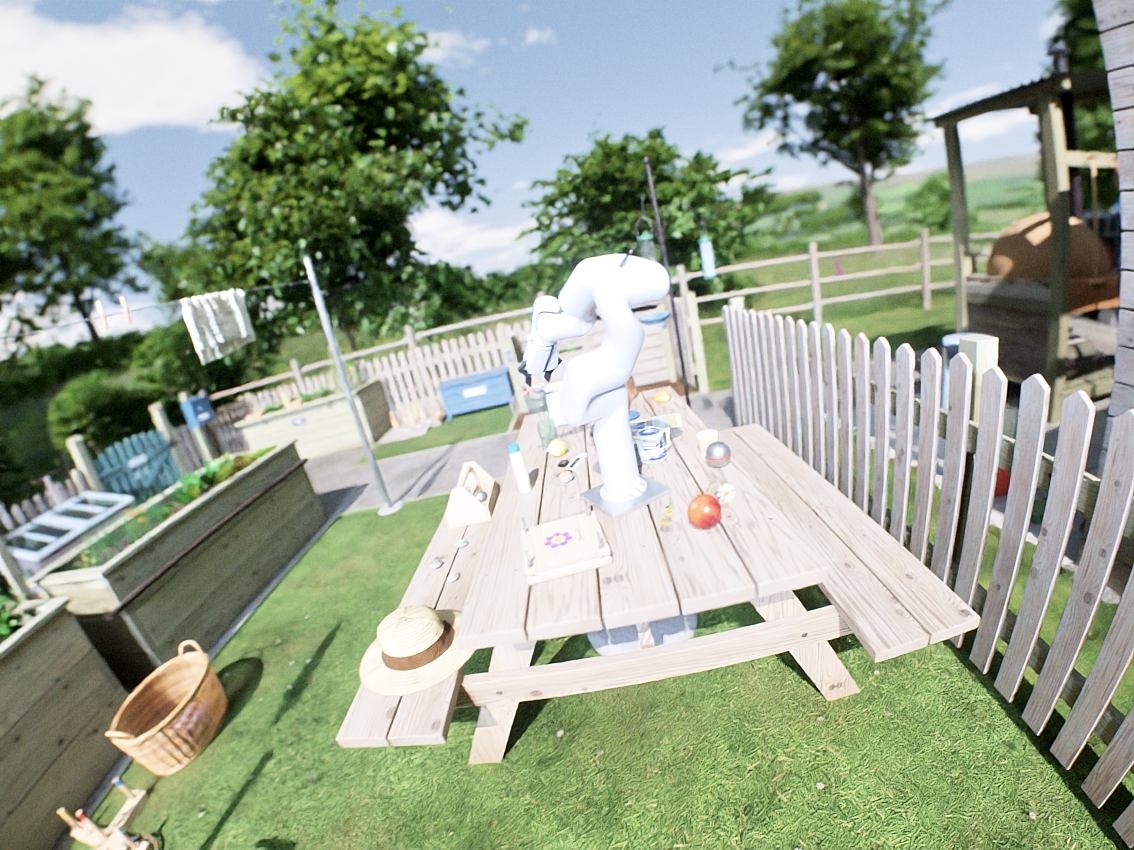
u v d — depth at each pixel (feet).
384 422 19.025
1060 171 5.849
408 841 3.450
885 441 4.818
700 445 4.460
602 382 3.287
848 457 5.764
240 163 18.909
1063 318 6.771
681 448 4.788
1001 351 8.686
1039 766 2.608
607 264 3.241
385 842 3.449
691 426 5.330
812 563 2.651
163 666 5.175
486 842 3.388
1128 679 2.815
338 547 9.633
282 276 19.558
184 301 5.529
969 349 3.427
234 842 3.403
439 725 3.136
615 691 4.804
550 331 3.969
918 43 41.719
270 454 9.566
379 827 3.602
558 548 3.235
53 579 5.079
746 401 9.705
